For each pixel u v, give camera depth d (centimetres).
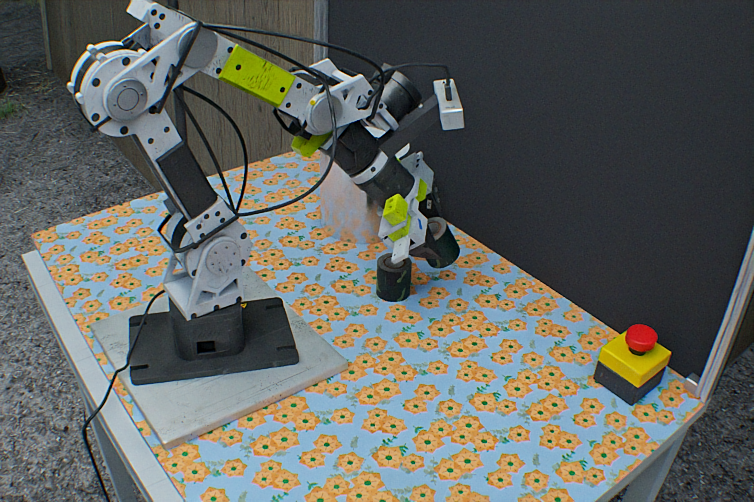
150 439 77.8
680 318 86.4
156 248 111.2
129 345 87.8
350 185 108.8
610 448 78.3
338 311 99.5
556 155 96.3
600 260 95.4
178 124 118.1
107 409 81.7
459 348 93.5
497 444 79.3
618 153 87.4
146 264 107.4
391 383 87.7
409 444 79.2
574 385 87.6
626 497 96.5
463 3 101.0
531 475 75.3
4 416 183.5
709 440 183.9
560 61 90.3
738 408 194.2
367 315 98.9
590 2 83.0
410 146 122.2
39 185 301.0
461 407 84.4
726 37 69.1
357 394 85.9
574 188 95.4
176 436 76.7
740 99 70.3
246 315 94.1
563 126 93.6
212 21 201.9
